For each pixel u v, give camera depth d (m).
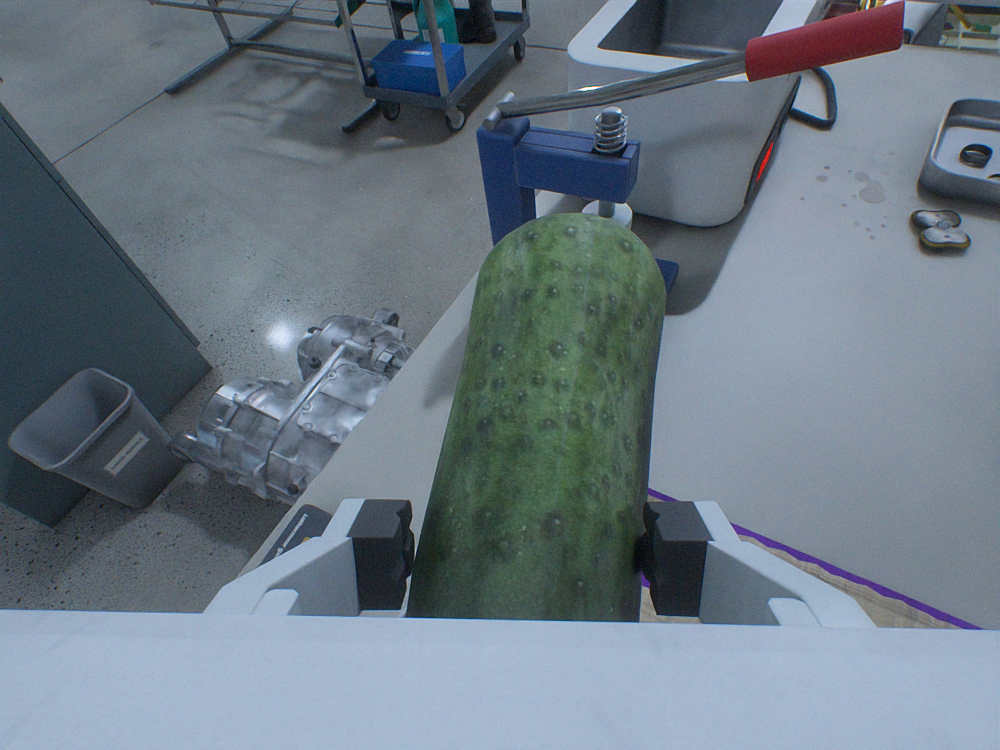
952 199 0.448
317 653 0.070
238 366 1.701
